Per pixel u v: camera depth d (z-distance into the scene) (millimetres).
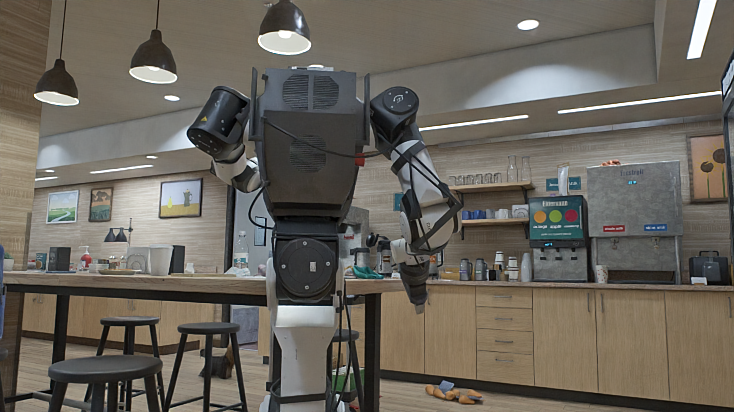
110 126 6338
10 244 2969
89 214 7896
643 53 3611
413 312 4550
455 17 3584
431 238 1180
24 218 3045
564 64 3858
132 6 3486
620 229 3922
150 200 7314
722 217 4112
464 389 4316
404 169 1201
